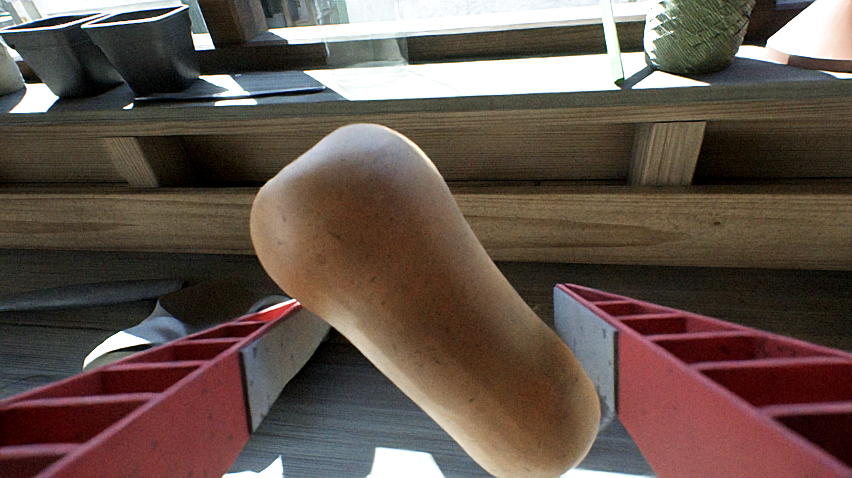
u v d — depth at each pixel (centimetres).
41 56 43.0
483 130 52.7
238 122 49.2
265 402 11.0
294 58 47.3
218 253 59.3
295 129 48.6
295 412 39.2
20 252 64.5
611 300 13.0
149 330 38.7
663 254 48.5
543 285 48.8
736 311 43.4
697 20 32.2
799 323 41.6
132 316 51.3
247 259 57.9
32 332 50.8
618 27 40.8
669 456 7.9
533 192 46.9
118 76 47.7
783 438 5.1
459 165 55.9
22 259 63.0
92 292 52.2
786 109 39.7
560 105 35.1
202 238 58.1
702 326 10.1
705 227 45.8
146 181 56.3
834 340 39.8
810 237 44.6
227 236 57.2
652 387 8.4
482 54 44.0
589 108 42.3
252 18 48.4
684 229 46.3
